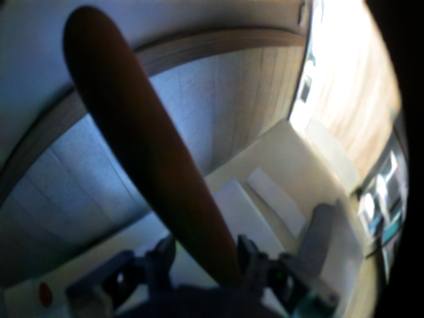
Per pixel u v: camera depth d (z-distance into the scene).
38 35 0.080
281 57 0.362
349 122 0.655
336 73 0.627
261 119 0.529
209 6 0.192
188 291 0.060
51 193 0.232
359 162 0.608
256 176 0.377
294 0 0.216
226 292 0.056
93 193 0.308
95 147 0.249
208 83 0.303
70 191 0.264
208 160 0.491
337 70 0.601
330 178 0.325
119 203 0.380
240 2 0.201
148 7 0.156
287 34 0.282
